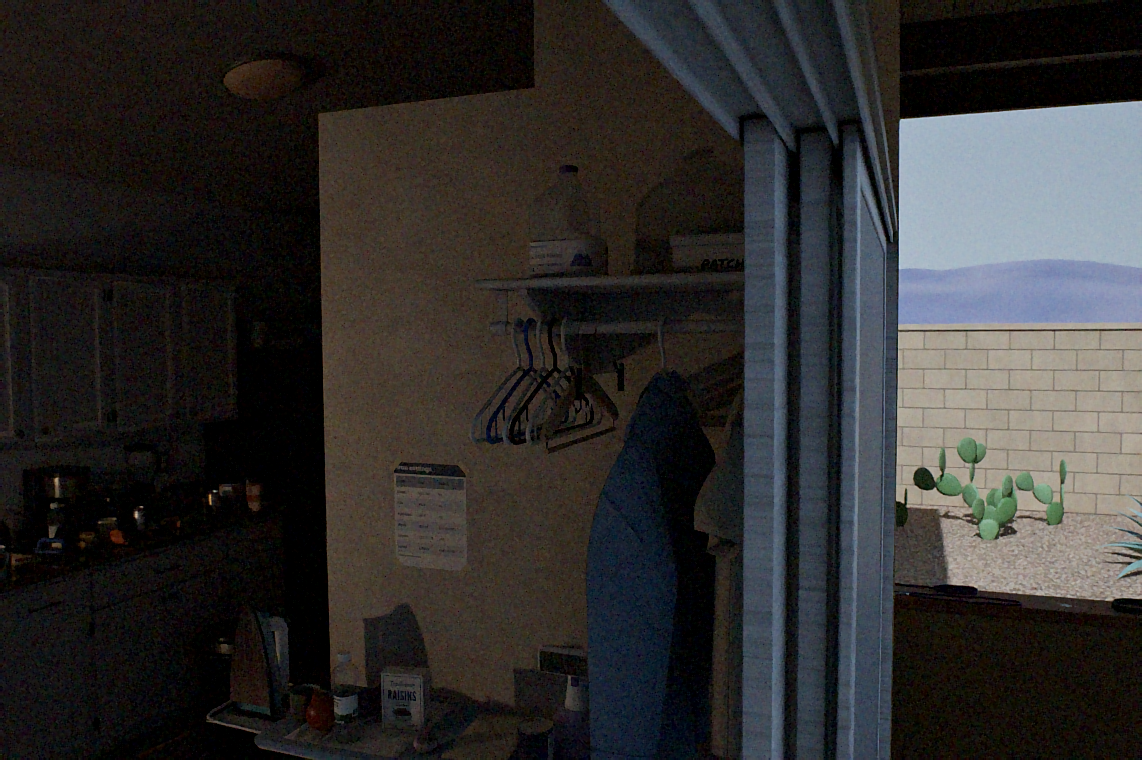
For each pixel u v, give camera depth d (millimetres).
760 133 805
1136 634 2844
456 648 2330
